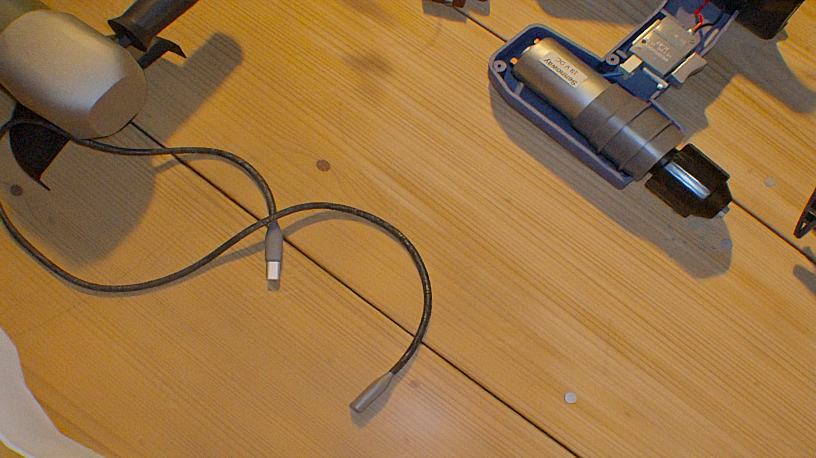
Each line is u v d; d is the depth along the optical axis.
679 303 0.640
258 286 0.644
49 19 0.589
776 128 0.670
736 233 0.652
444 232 0.653
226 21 0.691
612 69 0.654
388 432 0.621
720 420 0.621
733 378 0.628
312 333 0.637
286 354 0.634
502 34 0.687
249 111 0.674
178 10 0.617
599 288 0.643
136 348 0.635
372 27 0.689
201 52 0.685
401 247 0.650
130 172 0.664
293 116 0.673
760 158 0.665
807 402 0.623
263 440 0.620
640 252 0.649
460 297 0.642
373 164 0.664
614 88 0.624
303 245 0.651
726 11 0.664
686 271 0.646
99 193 0.660
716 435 0.619
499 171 0.663
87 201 0.659
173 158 0.666
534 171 0.663
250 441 0.620
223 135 0.670
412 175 0.662
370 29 0.689
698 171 0.608
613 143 0.619
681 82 0.635
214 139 0.669
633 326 0.637
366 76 0.680
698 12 0.667
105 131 0.605
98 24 0.692
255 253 0.650
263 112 0.674
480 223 0.654
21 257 0.650
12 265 0.648
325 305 0.641
